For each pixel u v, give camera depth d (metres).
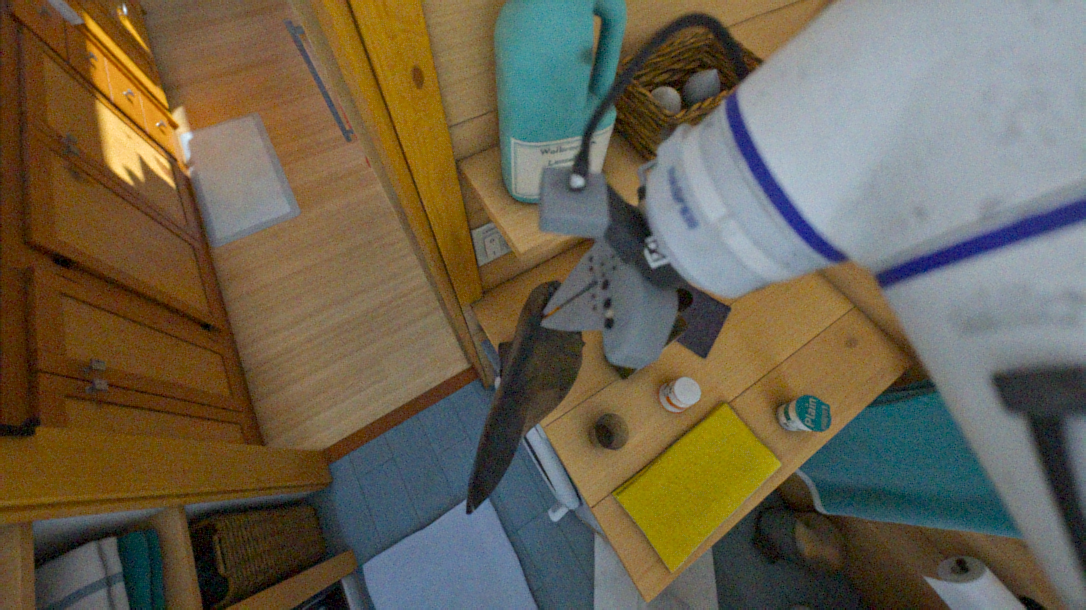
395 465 1.464
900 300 0.130
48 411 0.791
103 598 0.645
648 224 0.219
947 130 0.104
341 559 1.234
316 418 1.533
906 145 0.112
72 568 0.646
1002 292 0.099
